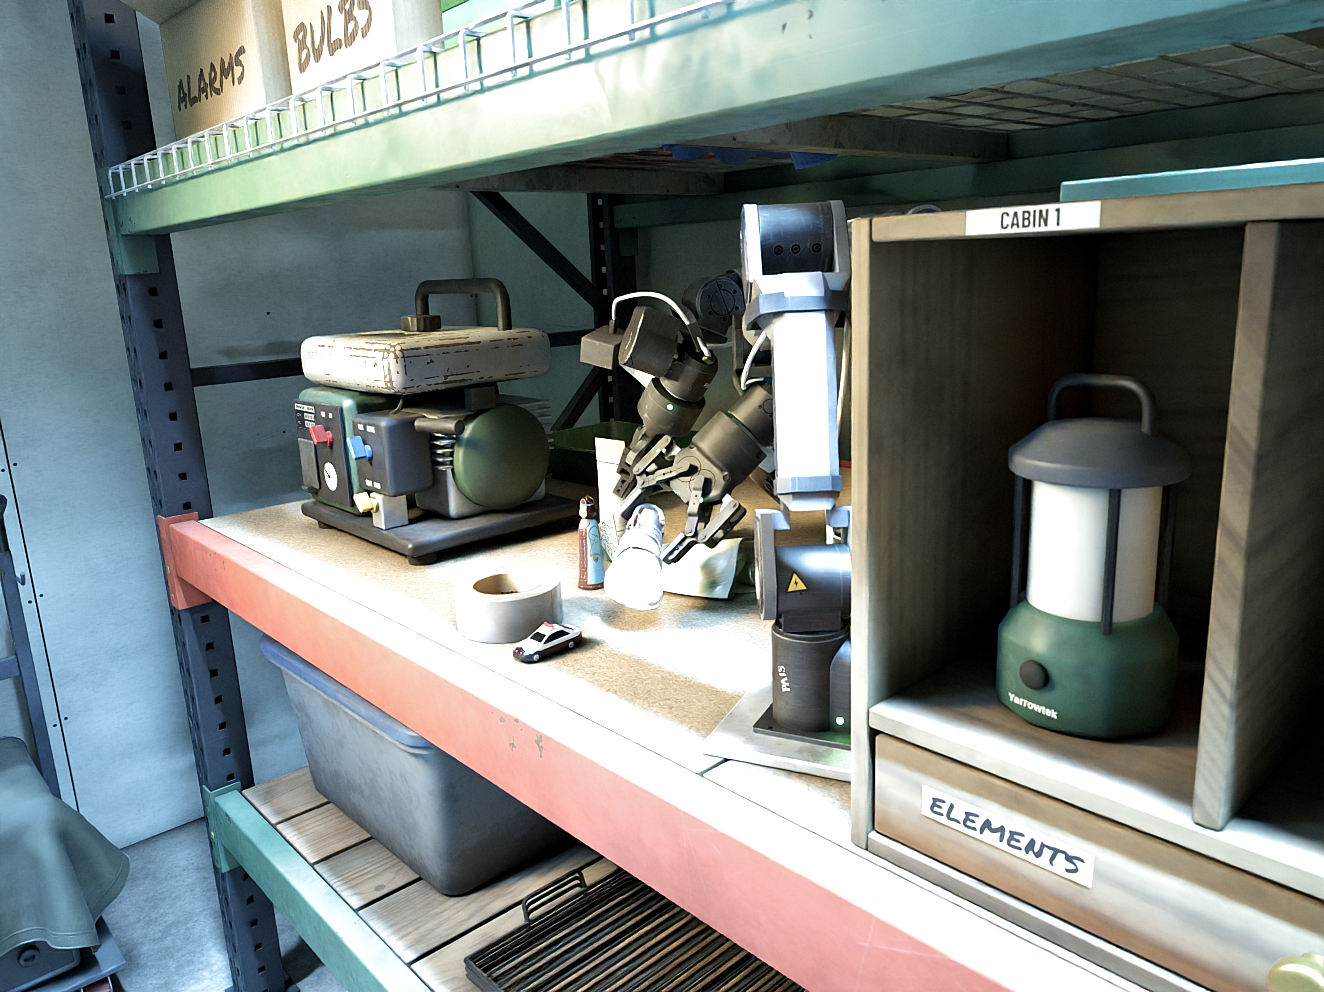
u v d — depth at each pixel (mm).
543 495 1501
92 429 2222
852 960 606
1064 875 543
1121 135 1358
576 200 2414
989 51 435
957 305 628
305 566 1351
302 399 1500
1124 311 744
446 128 772
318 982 1911
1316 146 1176
